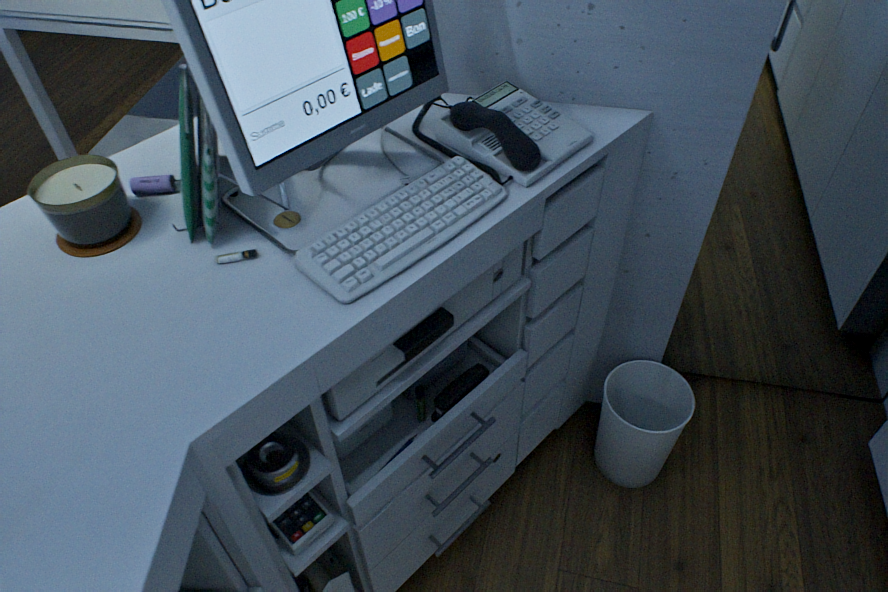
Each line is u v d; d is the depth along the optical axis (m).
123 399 0.775
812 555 1.590
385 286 0.892
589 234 1.247
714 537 1.624
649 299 1.504
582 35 1.104
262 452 0.972
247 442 0.810
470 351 1.410
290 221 0.986
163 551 0.670
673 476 1.736
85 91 3.126
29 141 2.849
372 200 1.017
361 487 1.136
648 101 1.165
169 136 1.146
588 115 1.168
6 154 2.786
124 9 1.811
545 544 1.619
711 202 1.289
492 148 1.067
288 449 0.970
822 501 1.682
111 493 0.694
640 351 1.635
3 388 0.789
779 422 1.841
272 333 0.839
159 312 0.867
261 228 0.961
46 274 0.919
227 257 0.920
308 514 1.109
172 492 0.694
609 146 1.118
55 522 0.674
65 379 0.796
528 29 1.115
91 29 1.897
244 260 0.931
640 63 1.119
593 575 1.567
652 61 1.113
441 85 0.993
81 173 0.950
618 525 1.648
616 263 1.435
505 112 1.109
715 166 1.231
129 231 0.970
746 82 1.108
